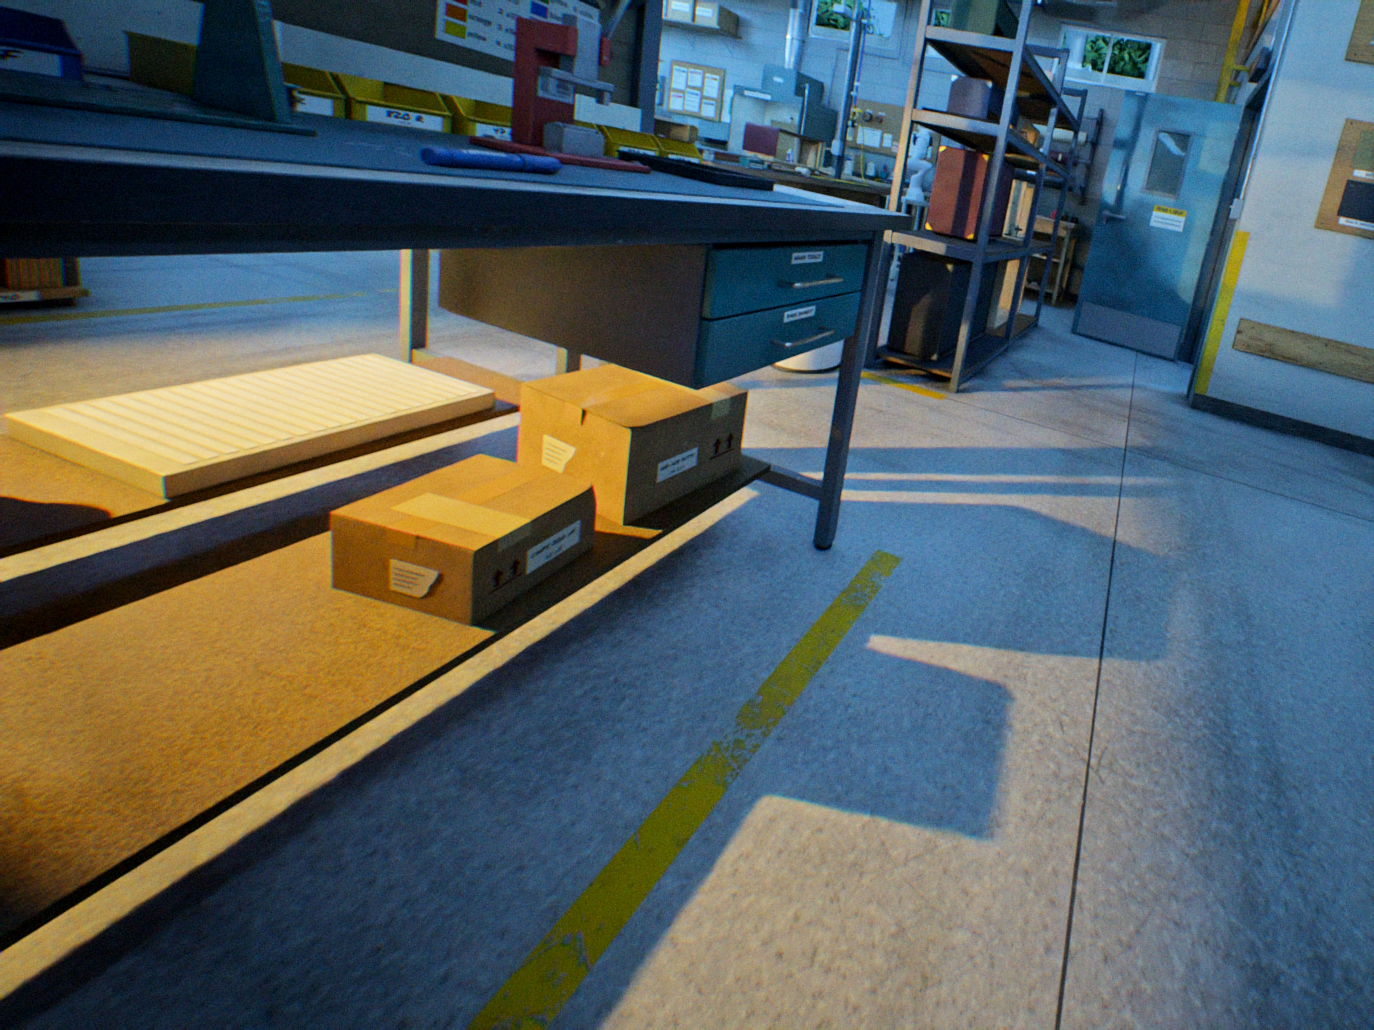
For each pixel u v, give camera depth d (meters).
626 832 0.744
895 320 2.752
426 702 0.848
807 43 6.466
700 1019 0.600
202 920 0.595
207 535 1.049
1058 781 0.933
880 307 2.653
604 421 1.045
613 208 0.567
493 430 1.564
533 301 0.853
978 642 1.187
